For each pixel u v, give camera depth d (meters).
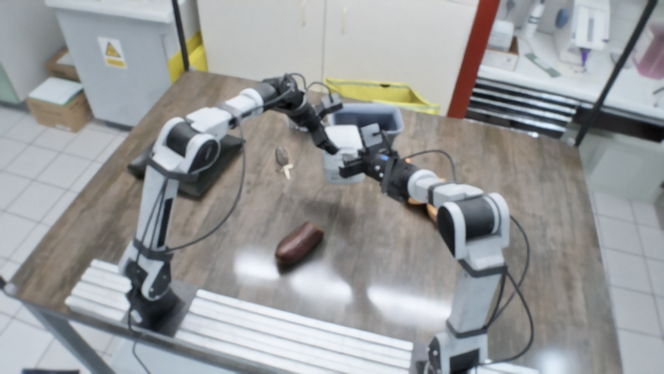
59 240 1.081
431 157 1.383
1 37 2.394
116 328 0.934
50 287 0.988
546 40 2.042
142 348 1.539
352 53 1.895
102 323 0.939
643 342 1.898
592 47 1.745
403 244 1.143
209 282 1.031
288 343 0.900
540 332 0.987
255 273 1.057
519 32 2.076
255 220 1.169
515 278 1.088
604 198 2.538
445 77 1.860
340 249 1.121
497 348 0.957
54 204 2.258
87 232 1.104
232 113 0.817
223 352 0.882
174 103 1.497
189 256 1.077
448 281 1.073
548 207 1.264
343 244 1.132
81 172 2.430
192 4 2.104
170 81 2.224
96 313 0.917
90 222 1.127
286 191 1.247
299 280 1.051
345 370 0.868
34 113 2.624
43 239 1.079
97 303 0.936
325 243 1.131
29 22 2.565
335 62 1.949
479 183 1.316
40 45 2.698
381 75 1.936
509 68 1.807
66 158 2.499
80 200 1.176
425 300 1.033
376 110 1.324
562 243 1.174
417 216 1.212
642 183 2.454
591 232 1.207
